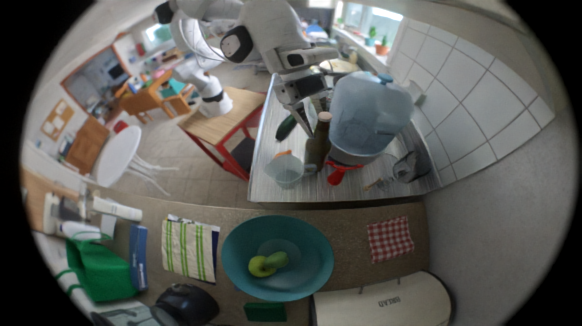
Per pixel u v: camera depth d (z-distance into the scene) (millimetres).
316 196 456
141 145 1636
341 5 961
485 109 184
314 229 343
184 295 199
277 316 233
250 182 471
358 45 845
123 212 294
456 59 210
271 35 167
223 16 201
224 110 736
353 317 178
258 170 496
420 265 321
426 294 183
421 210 423
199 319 150
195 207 424
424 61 346
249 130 1719
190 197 1302
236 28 165
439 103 350
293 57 179
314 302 244
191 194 1318
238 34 171
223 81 2359
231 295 284
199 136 673
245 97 819
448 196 341
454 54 206
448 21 78
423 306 149
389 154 513
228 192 1348
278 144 548
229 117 734
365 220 417
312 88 245
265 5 121
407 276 296
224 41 194
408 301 184
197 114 758
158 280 261
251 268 294
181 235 368
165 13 131
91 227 242
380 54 634
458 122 289
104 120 2140
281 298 249
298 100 273
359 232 399
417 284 235
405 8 128
